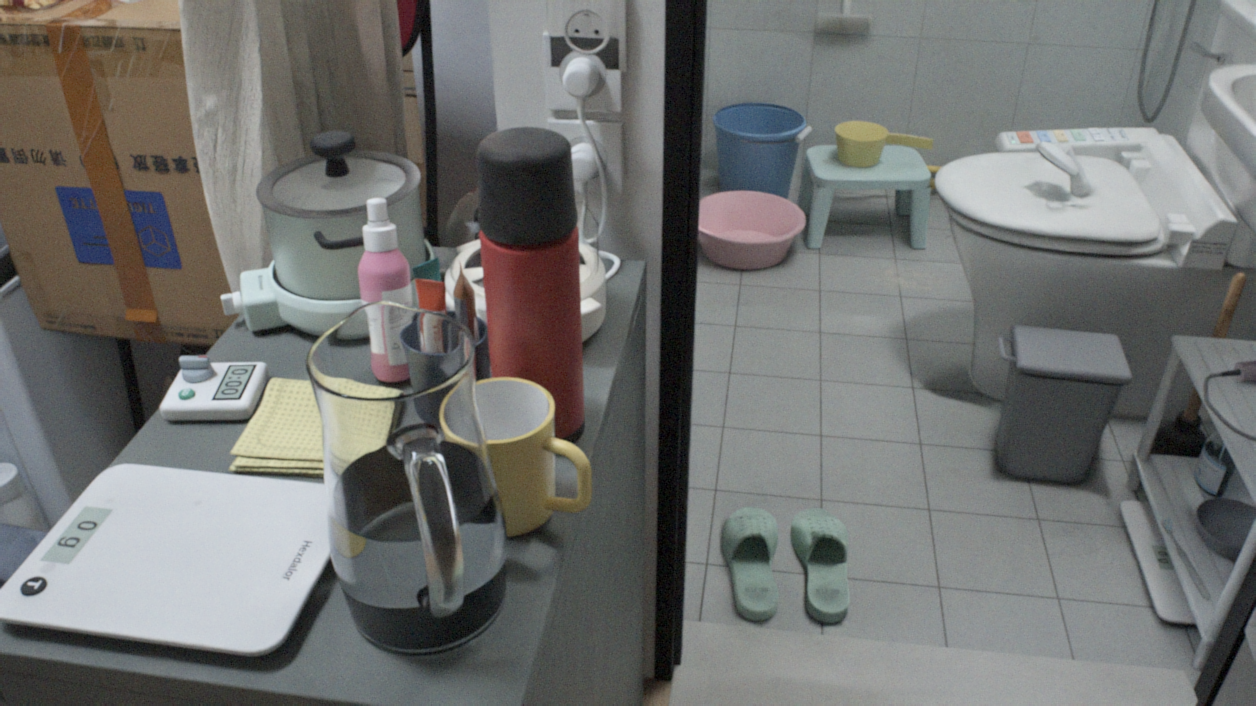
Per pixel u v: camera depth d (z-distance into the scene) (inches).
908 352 94.36
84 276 60.87
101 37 52.35
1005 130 120.58
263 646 26.93
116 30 52.07
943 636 66.69
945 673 63.62
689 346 51.18
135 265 59.81
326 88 46.87
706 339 96.22
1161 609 67.15
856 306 101.13
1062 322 81.21
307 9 44.96
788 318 99.29
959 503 77.33
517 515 30.83
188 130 54.56
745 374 91.49
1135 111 117.10
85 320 62.77
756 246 104.55
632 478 47.08
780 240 104.20
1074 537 74.21
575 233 31.36
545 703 29.56
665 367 51.09
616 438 40.45
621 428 41.73
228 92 40.84
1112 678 63.26
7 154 57.00
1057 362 73.86
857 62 118.84
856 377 91.07
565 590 31.45
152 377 78.41
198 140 41.73
